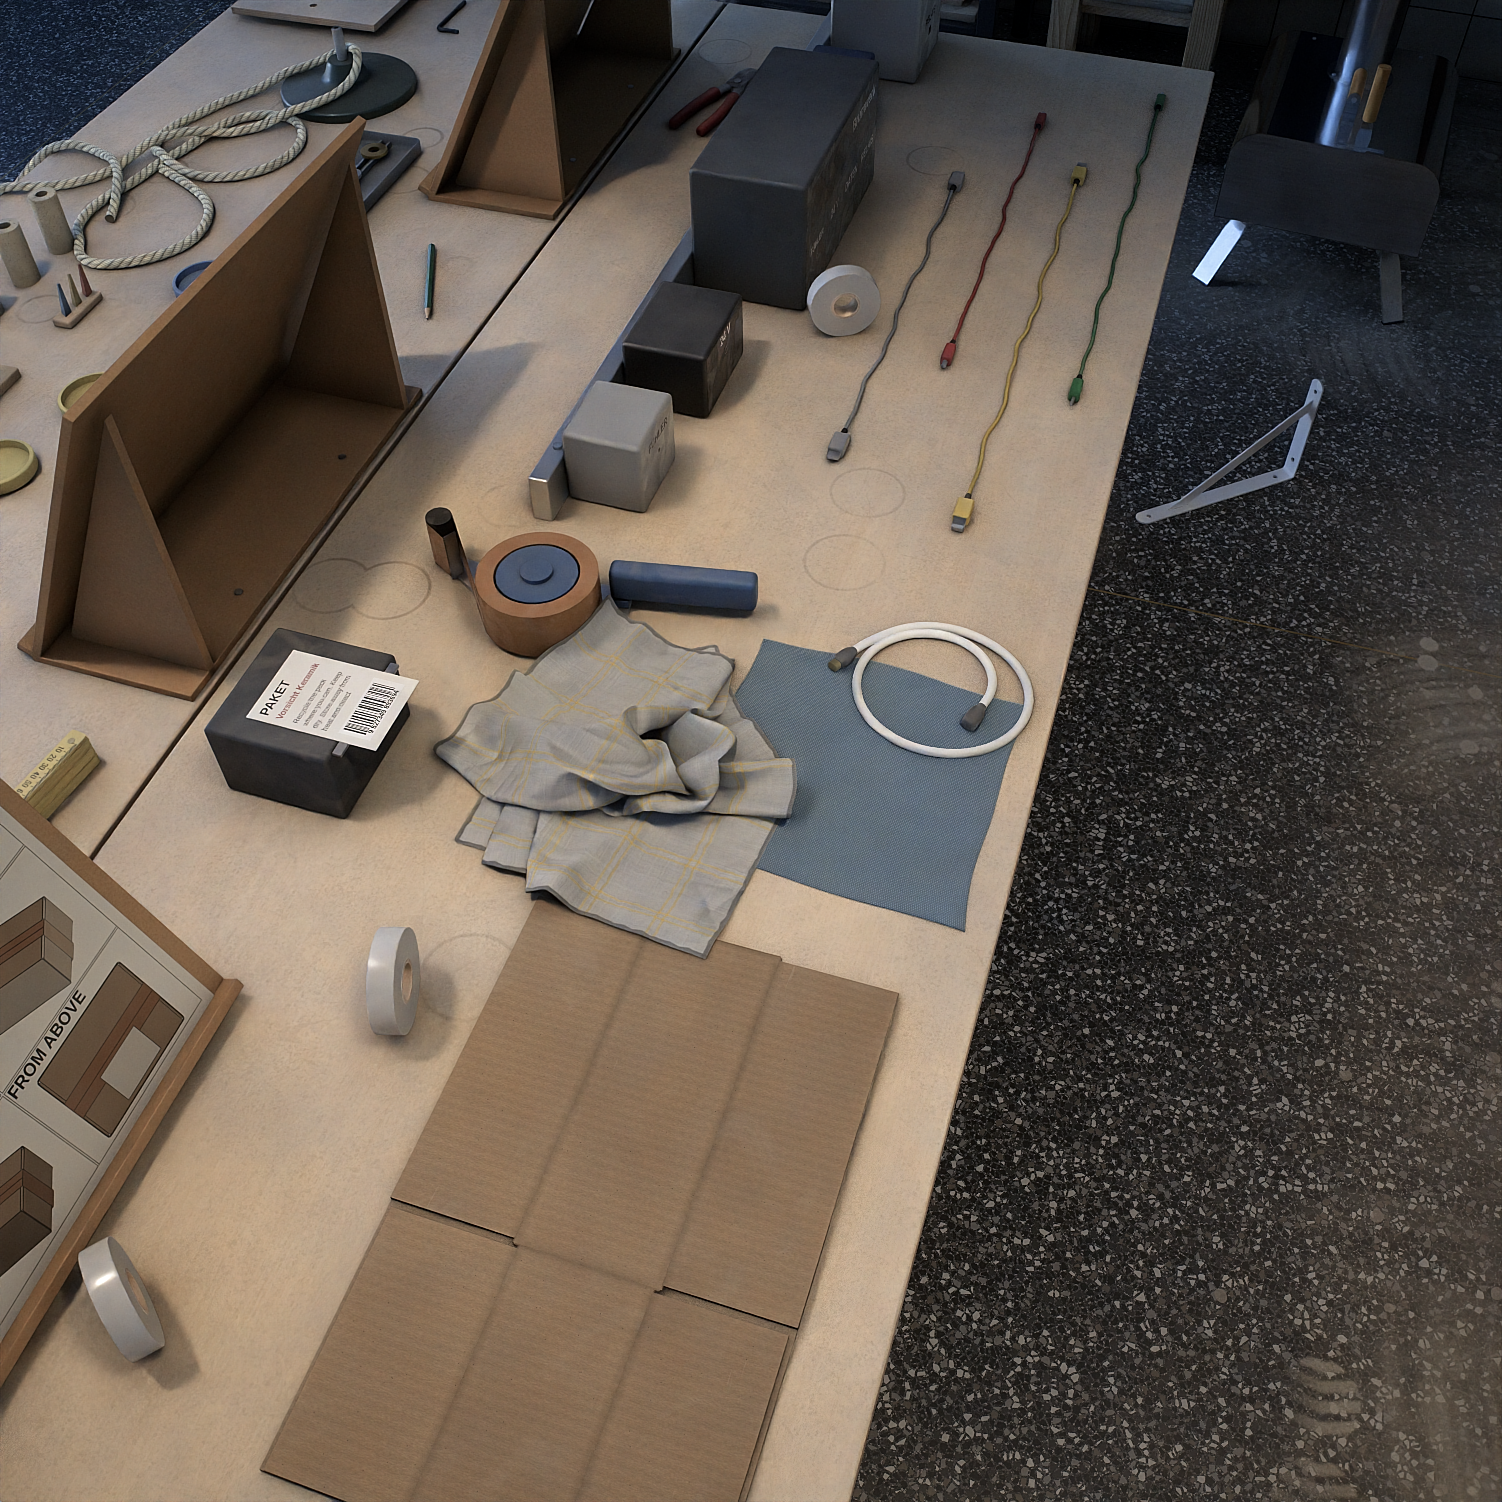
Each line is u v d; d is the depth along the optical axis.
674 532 1.416
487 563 1.312
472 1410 0.902
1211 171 3.367
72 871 0.996
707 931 1.123
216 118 1.940
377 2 2.107
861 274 1.562
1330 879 2.124
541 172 1.758
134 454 1.234
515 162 1.758
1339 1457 1.628
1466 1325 1.718
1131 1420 1.657
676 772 1.184
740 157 1.568
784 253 1.593
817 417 1.525
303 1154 1.017
